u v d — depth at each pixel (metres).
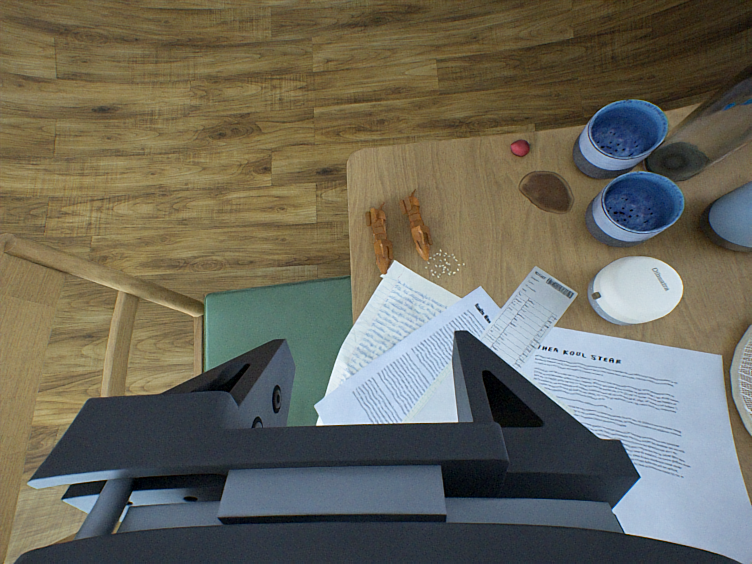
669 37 1.433
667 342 0.512
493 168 0.592
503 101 1.432
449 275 0.555
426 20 1.546
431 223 0.577
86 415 0.088
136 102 1.543
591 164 0.546
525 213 0.570
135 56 1.593
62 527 1.177
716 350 0.507
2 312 0.531
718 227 0.519
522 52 1.477
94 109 1.543
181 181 1.444
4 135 1.526
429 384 0.513
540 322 0.528
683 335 0.513
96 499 0.088
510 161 0.593
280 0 1.619
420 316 0.540
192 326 1.300
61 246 1.407
